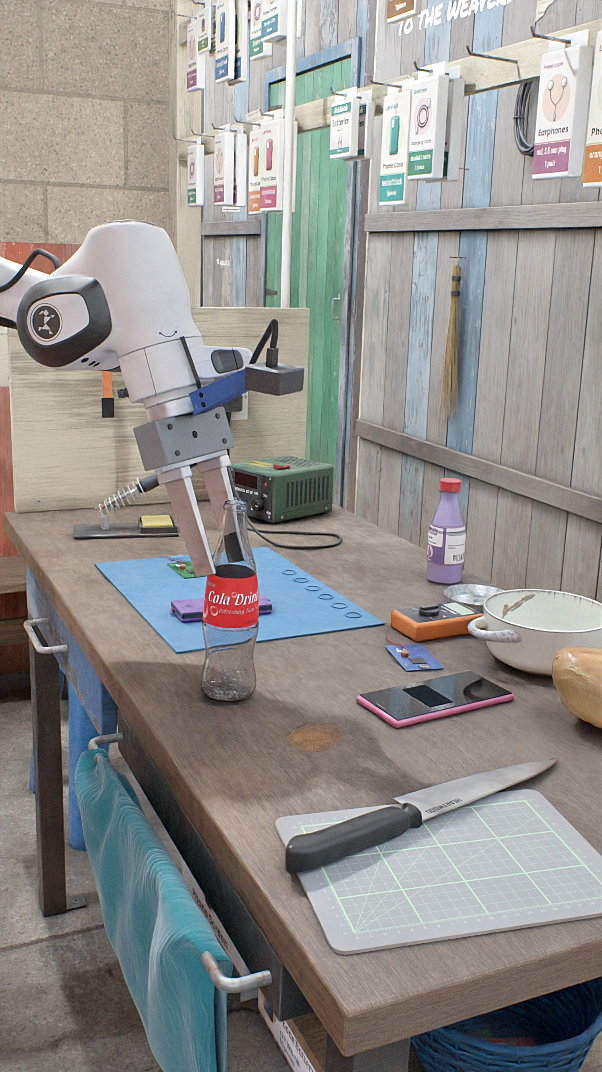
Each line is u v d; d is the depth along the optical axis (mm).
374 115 1795
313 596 1419
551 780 938
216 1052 828
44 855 1939
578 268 3293
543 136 1322
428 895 757
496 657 1193
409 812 838
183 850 943
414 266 4202
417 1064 1216
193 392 1028
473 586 1448
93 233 1017
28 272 1158
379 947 700
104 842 991
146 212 2986
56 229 2896
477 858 806
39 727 1873
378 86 1761
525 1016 1280
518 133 3453
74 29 2790
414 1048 1199
